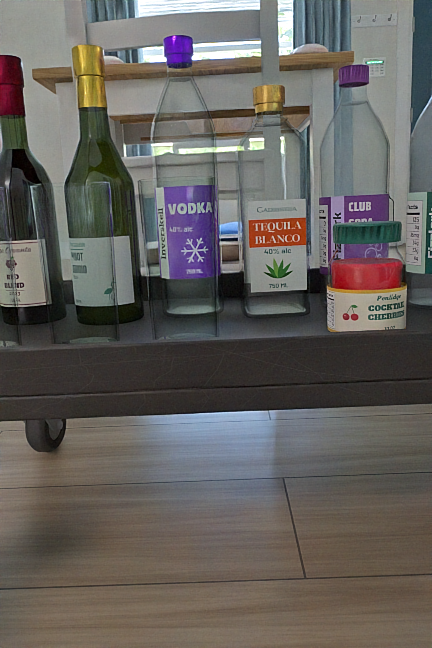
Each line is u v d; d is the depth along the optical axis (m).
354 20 4.072
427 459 0.753
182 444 0.840
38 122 4.260
